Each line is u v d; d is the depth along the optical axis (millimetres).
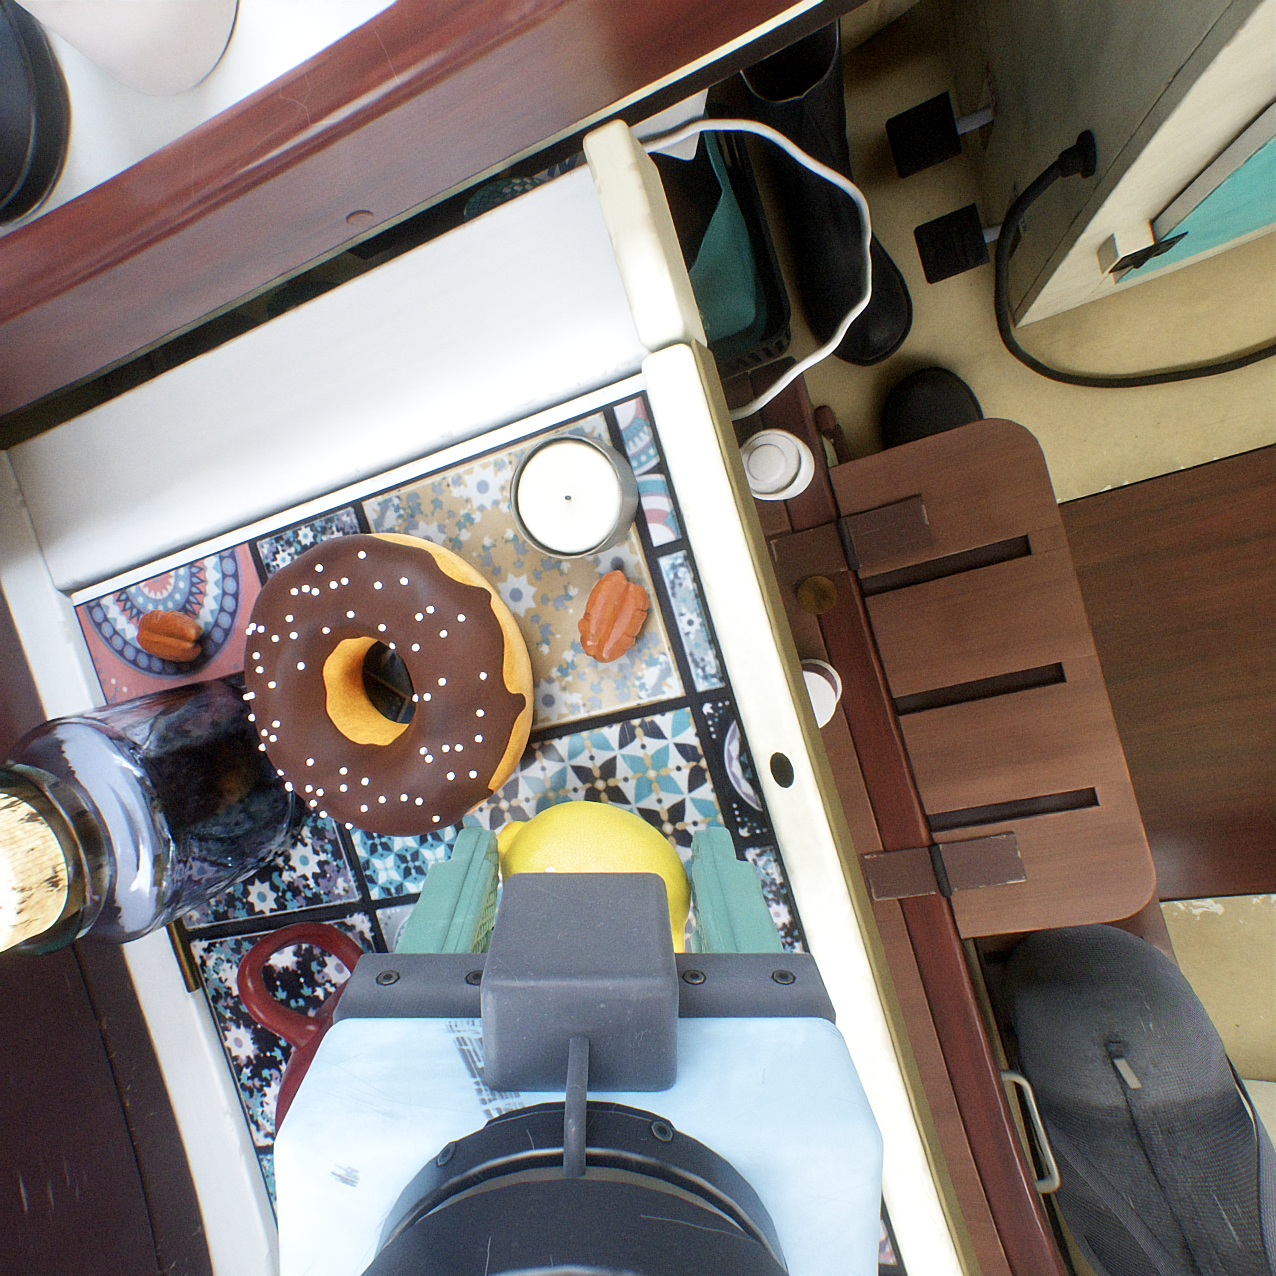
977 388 985
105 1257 340
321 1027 284
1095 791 505
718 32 212
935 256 845
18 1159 320
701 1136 128
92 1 225
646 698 274
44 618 356
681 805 276
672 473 247
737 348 1021
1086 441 958
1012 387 974
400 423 288
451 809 264
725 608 246
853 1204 128
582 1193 106
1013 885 528
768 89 852
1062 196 650
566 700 284
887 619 528
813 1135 128
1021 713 512
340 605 258
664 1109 132
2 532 356
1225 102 464
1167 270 892
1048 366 959
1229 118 491
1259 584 927
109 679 349
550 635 282
